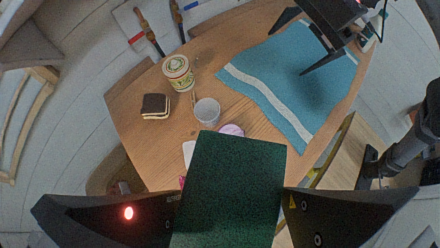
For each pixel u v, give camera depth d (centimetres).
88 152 56.9
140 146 39.2
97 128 54.2
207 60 48.5
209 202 8.9
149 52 51.1
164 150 38.7
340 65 46.7
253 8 60.5
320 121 39.2
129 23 34.3
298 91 42.9
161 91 45.0
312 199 5.7
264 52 48.6
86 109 43.5
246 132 39.7
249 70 45.9
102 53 35.5
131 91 45.8
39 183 31.0
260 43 50.8
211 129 40.3
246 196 9.0
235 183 9.5
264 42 50.1
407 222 54.9
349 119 44.8
